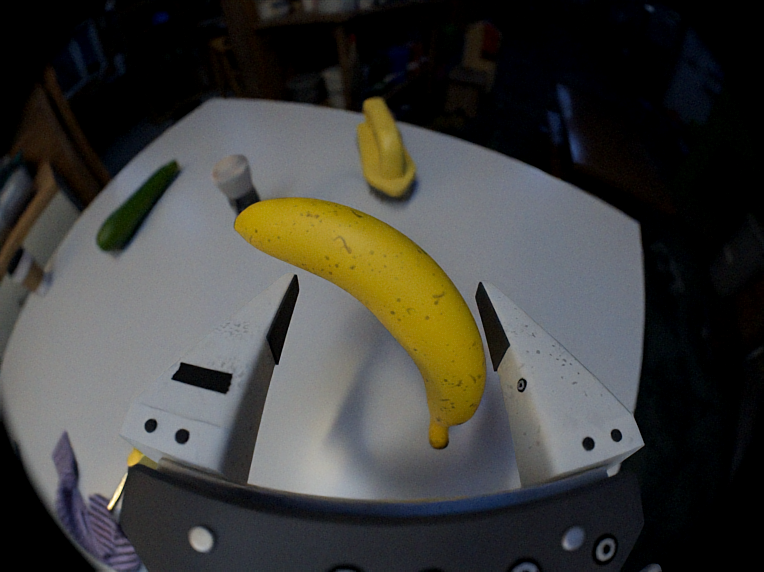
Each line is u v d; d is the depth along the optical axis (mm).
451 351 109
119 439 196
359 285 106
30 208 295
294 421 223
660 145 2070
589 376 78
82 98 1519
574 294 277
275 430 218
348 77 1123
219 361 79
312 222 102
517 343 93
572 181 1301
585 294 277
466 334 109
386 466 204
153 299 283
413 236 317
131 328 263
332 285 288
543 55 3345
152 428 55
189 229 336
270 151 413
